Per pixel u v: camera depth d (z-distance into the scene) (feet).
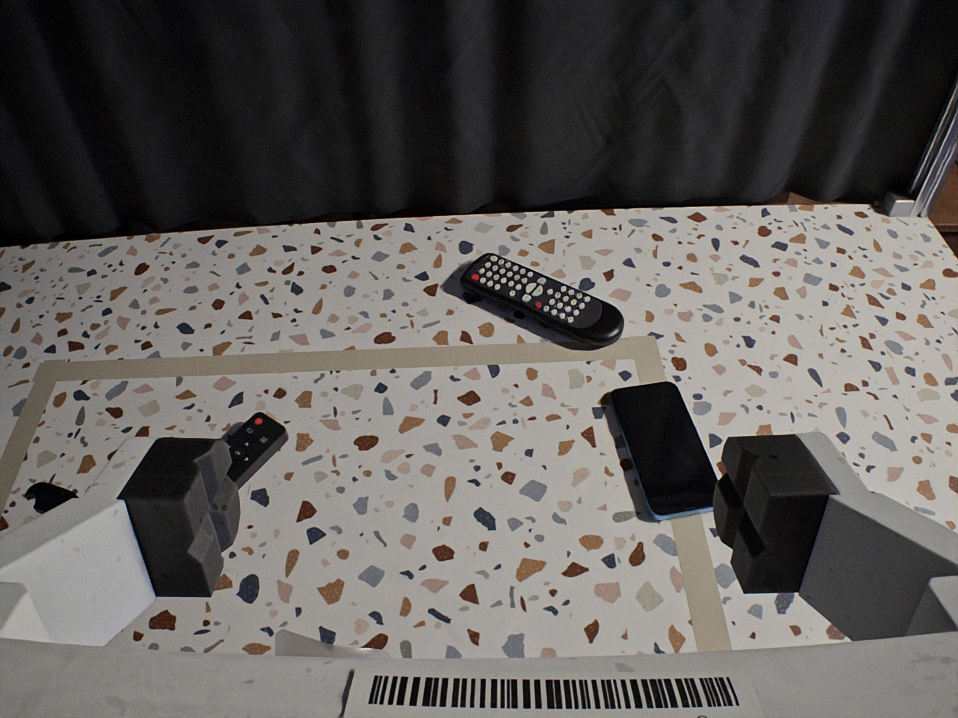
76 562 0.269
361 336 2.512
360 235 2.891
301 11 2.333
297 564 1.938
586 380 2.348
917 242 2.789
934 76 2.512
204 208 2.952
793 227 2.861
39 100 2.480
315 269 2.760
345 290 2.674
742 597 1.831
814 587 0.302
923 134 2.702
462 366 2.405
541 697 0.169
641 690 0.170
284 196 2.878
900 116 2.672
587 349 2.439
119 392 2.370
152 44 2.382
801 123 2.746
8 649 0.180
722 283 2.643
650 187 2.943
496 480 2.104
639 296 2.606
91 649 0.184
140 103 2.547
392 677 0.176
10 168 2.690
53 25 2.313
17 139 2.621
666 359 2.399
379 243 2.853
